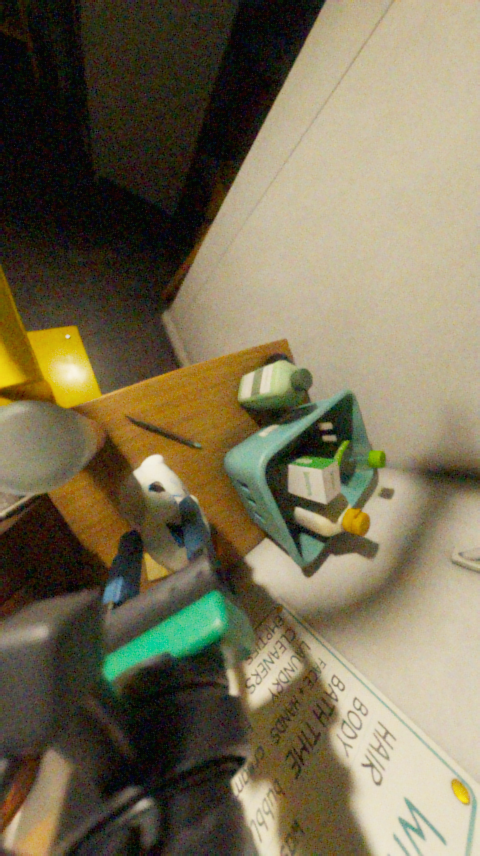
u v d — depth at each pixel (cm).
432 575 23.0
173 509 15.1
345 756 13.6
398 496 37.0
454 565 22.9
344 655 19.6
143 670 6.1
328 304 41.0
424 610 20.3
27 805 16.0
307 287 42.7
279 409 43.7
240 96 112.2
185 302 84.1
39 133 78.7
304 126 29.6
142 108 64.3
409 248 27.6
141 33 49.1
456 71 17.8
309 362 51.2
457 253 24.2
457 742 12.4
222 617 7.1
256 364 40.8
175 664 6.2
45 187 80.6
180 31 48.8
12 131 73.6
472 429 30.7
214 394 35.7
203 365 34.8
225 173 89.9
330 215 33.2
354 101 24.3
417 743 12.9
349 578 27.1
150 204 106.4
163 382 31.1
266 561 35.5
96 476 25.9
